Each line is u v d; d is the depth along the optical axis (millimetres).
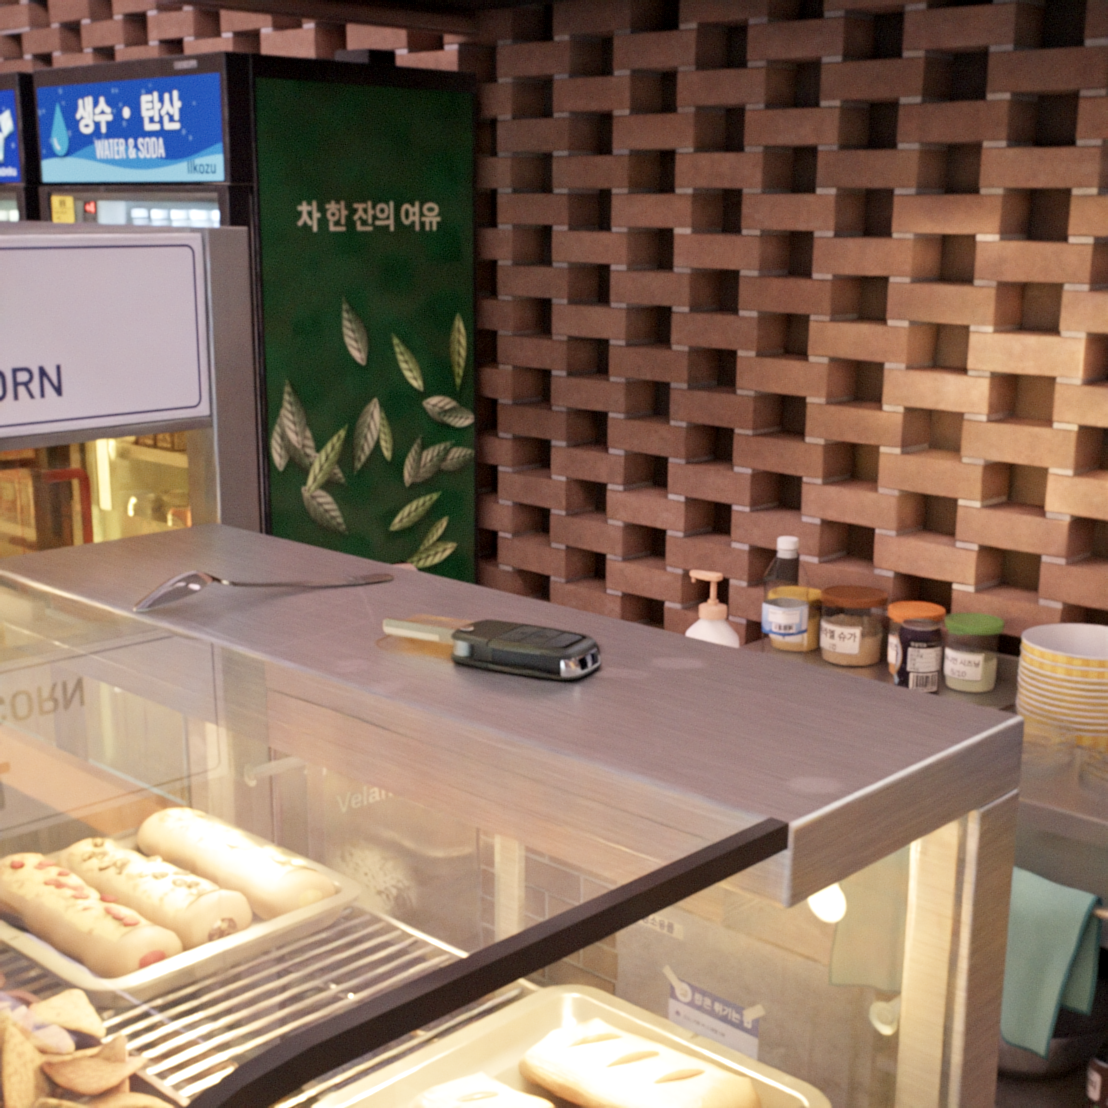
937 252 2526
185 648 782
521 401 3155
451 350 3087
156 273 1038
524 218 3024
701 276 2802
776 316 2735
